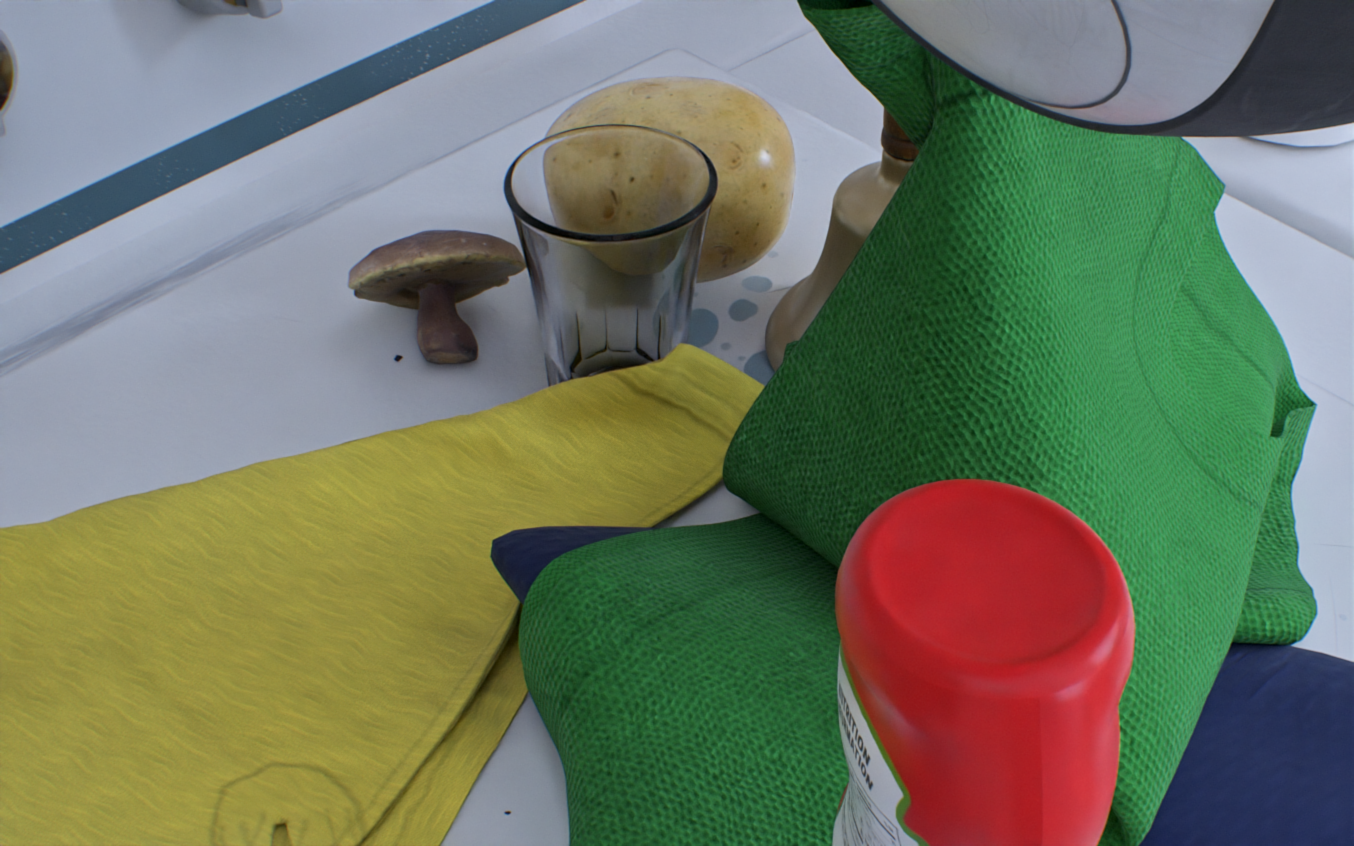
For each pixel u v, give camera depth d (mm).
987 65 320
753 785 611
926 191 608
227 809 634
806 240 847
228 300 815
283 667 676
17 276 850
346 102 929
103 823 630
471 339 779
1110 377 641
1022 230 609
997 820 472
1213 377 706
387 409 772
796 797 612
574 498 734
